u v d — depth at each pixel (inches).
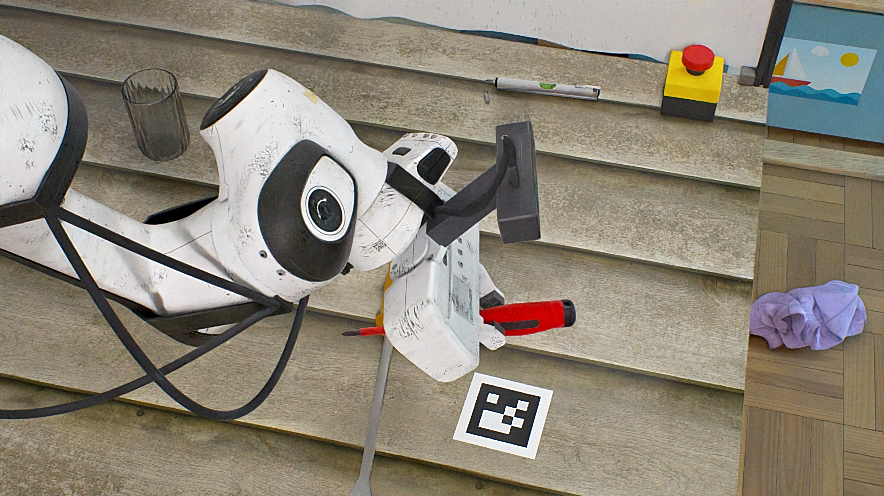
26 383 45.76
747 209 52.27
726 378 45.94
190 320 32.39
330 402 45.14
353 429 44.30
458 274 37.38
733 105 57.12
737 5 56.48
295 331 33.82
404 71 58.90
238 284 30.18
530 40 80.98
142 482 42.74
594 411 44.87
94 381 45.82
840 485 81.32
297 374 46.05
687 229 51.43
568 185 53.31
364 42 60.51
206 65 59.21
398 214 34.81
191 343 33.67
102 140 55.36
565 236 51.14
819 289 88.72
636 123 56.22
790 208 99.68
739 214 52.06
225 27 61.36
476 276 38.32
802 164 102.56
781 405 85.87
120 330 27.03
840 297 87.83
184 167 54.10
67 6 62.58
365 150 34.75
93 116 56.53
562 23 59.37
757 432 84.26
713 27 57.55
